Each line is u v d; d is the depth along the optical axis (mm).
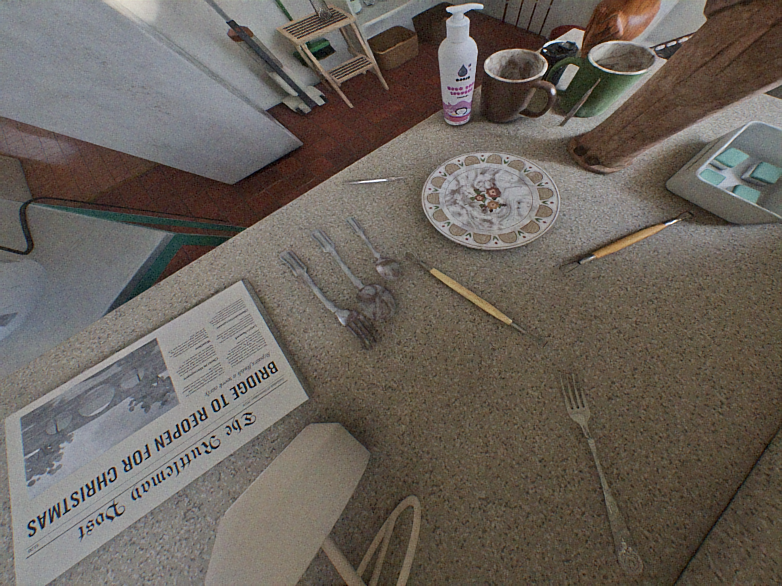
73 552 196
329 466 169
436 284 272
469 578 180
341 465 173
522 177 295
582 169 320
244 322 262
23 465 223
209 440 220
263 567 130
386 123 1524
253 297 276
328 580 185
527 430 213
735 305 241
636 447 203
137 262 396
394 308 255
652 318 242
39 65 642
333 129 1536
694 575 168
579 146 311
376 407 228
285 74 1305
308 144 1498
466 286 268
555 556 181
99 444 225
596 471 199
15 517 208
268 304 276
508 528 189
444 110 345
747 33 138
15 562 196
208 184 1423
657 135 231
